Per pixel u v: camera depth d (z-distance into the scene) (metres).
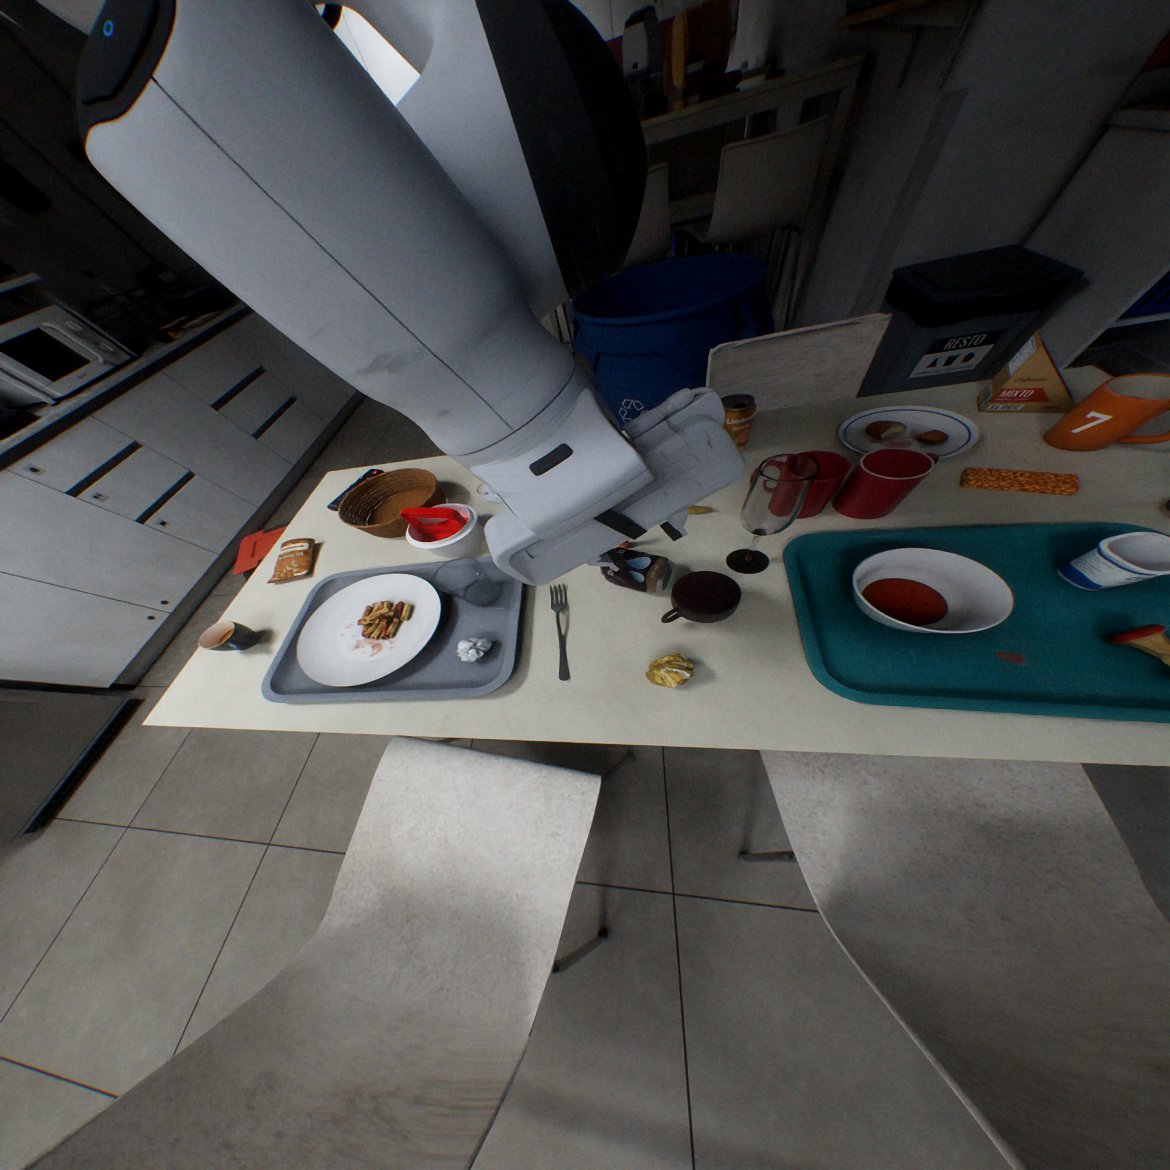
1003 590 0.373
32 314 1.423
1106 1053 0.337
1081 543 0.439
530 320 0.140
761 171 1.289
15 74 1.764
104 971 0.981
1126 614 0.387
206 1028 0.870
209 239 0.096
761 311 1.156
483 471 0.175
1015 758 0.339
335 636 0.589
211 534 1.883
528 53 0.120
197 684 0.600
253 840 1.106
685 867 0.868
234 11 0.073
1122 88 0.911
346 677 0.523
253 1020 0.480
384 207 0.096
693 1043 0.711
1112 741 0.333
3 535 1.280
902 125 1.090
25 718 1.237
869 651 0.417
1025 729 0.350
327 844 1.057
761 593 0.492
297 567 0.708
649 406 1.354
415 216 0.100
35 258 1.775
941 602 0.421
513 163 0.137
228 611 0.694
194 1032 0.870
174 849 1.138
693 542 0.567
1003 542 0.457
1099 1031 0.358
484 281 0.118
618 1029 0.740
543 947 0.538
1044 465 0.522
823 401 0.919
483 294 0.119
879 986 0.386
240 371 2.089
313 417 2.526
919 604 0.424
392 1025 0.508
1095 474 0.497
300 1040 0.476
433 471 0.844
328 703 0.527
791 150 1.245
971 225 1.161
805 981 0.728
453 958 0.572
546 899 0.568
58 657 1.373
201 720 0.555
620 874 0.885
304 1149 0.376
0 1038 0.940
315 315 0.111
